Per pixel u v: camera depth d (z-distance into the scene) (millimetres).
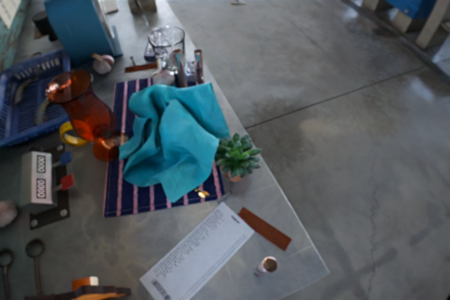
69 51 613
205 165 410
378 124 1530
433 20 1781
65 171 479
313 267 371
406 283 1006
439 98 1652
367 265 1072
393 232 1147
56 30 555
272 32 2137
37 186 418
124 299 353
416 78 1775
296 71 1833
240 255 386
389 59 1907
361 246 1123
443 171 1317
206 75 628
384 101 1641
